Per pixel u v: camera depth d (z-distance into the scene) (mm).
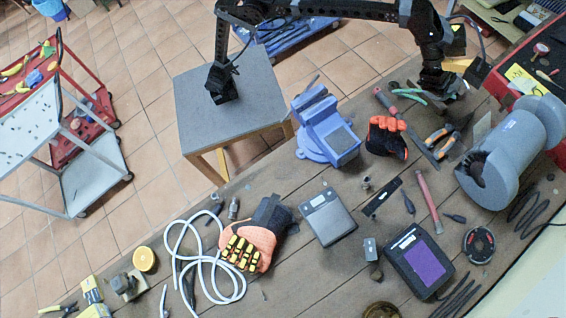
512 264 683
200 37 2380
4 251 1884
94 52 2618
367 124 860
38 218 1954
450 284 661
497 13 1793
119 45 2565
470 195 683
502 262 653
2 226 1981
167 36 2467
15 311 1677
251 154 1886
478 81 536
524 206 695
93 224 1858
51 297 1683
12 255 1859
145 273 779
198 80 1239
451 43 547
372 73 1998
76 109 2074
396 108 868
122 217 1846
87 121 2072
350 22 2214
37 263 1801
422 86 694
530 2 1803
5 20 3409
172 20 2555
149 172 1944
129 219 1833
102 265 1734
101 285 779
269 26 2135
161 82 2245
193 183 1866
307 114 726
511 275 631
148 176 1934
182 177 1893
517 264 655
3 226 1979
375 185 790
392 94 888
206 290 739
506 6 1807
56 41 1538
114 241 1788
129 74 2360
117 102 2252
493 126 800
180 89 1236
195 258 758
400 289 680
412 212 748
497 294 606
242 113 1140
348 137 740
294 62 2121
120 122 2114
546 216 672
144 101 2198
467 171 674
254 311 708
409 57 2014
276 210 737
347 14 625
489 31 1951
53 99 1323
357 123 866
